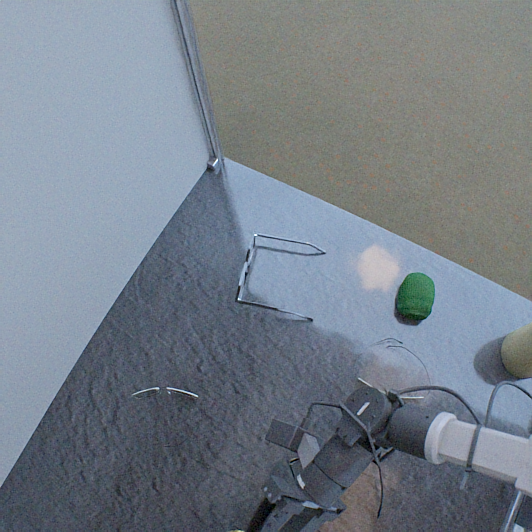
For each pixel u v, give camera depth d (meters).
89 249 0.658
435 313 0.769
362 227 0.841
